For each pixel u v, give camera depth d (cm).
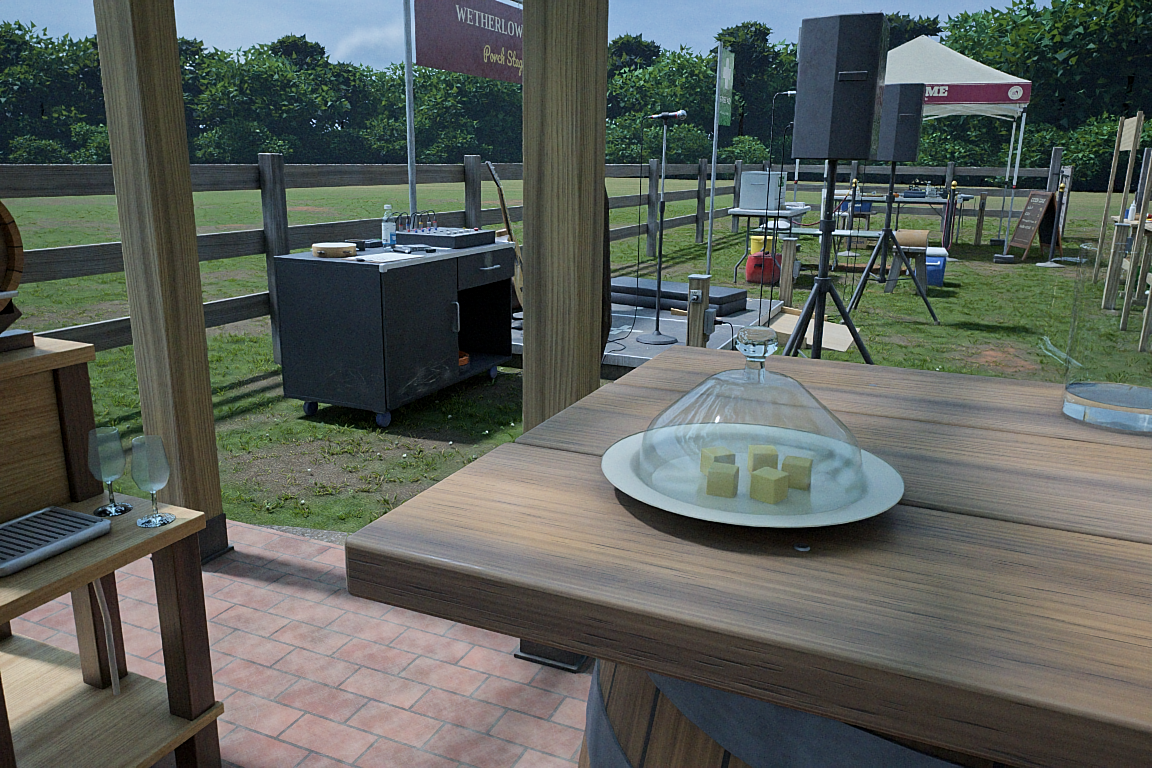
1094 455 67.5
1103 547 51.4
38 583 133.9
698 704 52.3
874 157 365.2
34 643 191.0
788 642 41.2
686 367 93.7
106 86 230.0
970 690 38.1
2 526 149.2
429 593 49.3
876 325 667.2
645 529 52.9
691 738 52.9
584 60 176.8
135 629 226.5
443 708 196.0
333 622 231.3
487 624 48.2
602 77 186.2
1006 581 47.0
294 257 389.9
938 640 41.1
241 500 312.7
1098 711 36.2
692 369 92.9
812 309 392.9
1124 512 56.5
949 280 930.0
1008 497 58.7
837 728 45.3
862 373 92.3
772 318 646.1
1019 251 1250.8
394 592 50.4
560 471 62.4
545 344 194.4
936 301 787.4
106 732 162.1
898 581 46.8
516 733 187.9
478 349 499.0
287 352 401.7
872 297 805.1
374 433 390.1
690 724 53.0
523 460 64.6
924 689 38.9
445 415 418.8
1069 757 37.0
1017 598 45.2
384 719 191.9
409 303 390.0
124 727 163.6
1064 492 59.8
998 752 38.2
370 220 586.4
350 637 224.2
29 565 138.7
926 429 73.4
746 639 41.9
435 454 363.9
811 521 50.2
